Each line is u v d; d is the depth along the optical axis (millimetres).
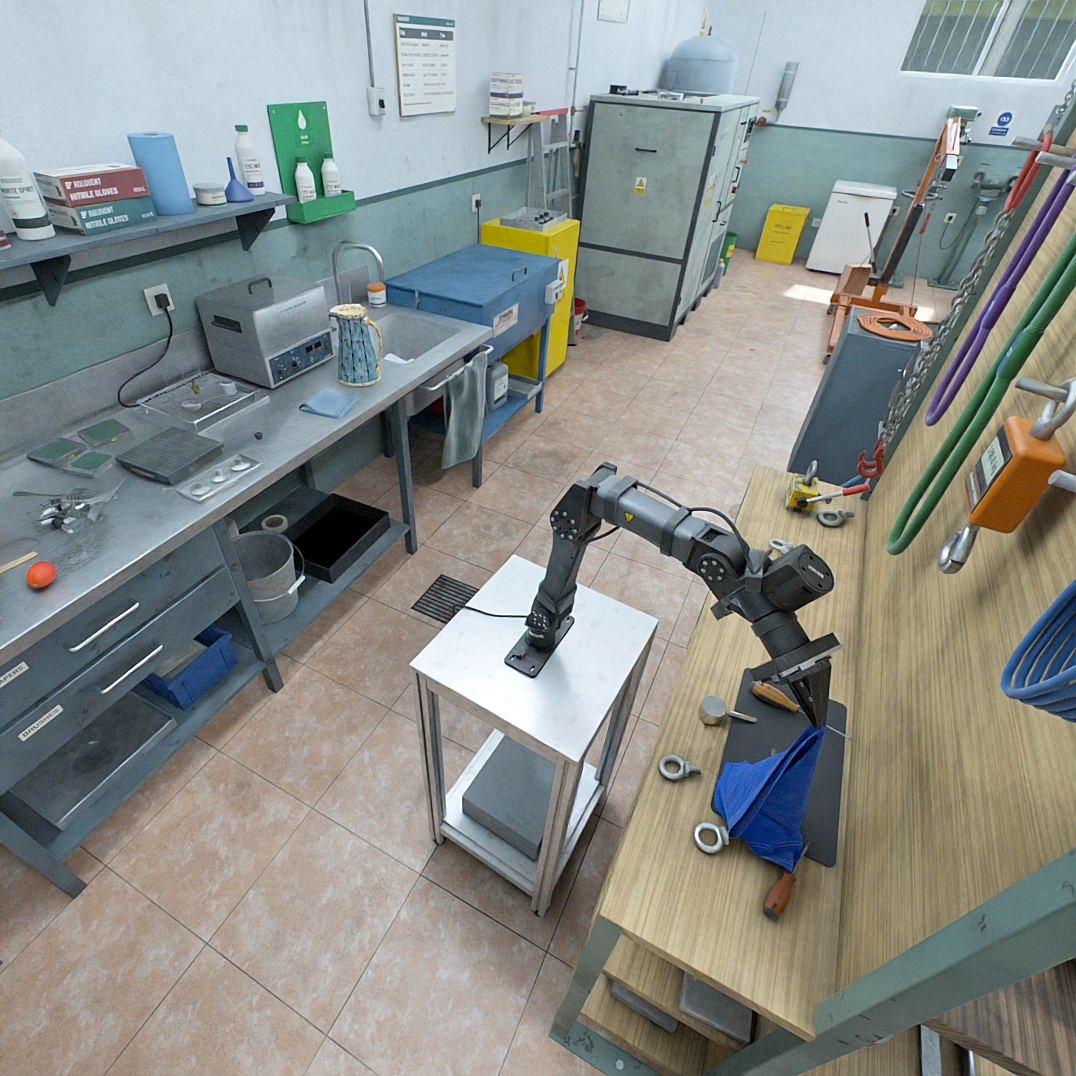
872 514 1570
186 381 1956
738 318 5321
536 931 1568
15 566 1326
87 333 1732
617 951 1121
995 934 498
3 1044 1344
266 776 1857
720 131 3947
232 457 1682
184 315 1986
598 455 3419
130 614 1416
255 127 1992
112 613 1371
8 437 1622
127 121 1643
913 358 1989
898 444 1565
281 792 1820
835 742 1082
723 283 6118
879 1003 637
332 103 2241
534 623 1150
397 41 2405
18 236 1438
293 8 1973
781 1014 772
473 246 3304
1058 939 458
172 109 1738
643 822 955
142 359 1890
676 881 890
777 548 1495
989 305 1040
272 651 2011
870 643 1189
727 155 4411
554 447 3464
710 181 4182
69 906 1559
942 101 5754
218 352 2043
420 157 2791
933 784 738
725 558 785
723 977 800
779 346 4848
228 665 1925
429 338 2652
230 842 1701
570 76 3836
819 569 743
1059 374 805
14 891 1579
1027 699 463
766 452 3534
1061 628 471
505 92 2997
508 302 2814
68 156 1547
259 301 1927
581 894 1642
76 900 1570
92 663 1376
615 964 1105
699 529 820
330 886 1626
